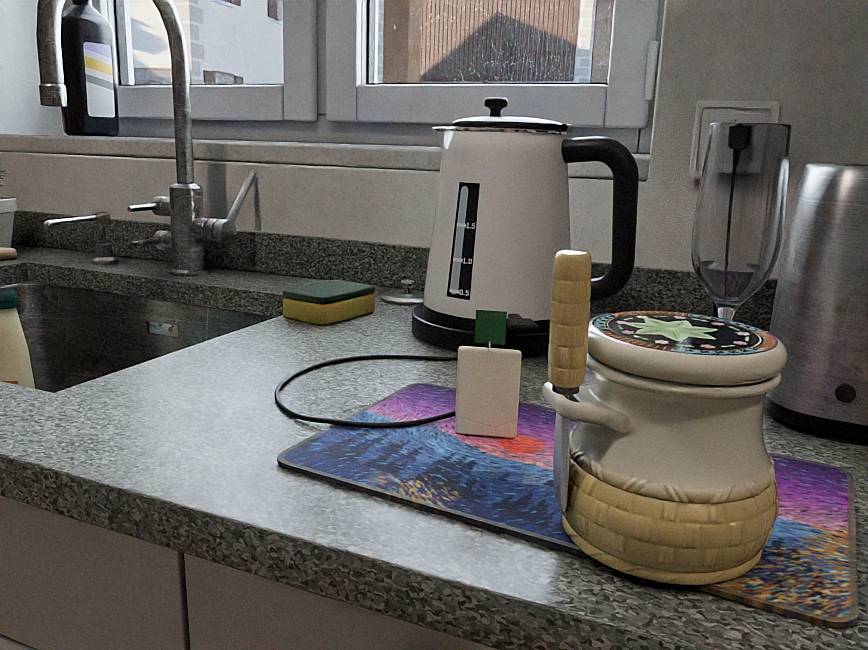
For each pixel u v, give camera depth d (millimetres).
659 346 321
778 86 788
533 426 516
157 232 1073
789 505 411
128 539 466
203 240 1034
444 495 410
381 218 1014
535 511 396
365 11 1235
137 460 450
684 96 828
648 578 333
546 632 323
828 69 766
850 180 487
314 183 1044
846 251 489
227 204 1113
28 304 1125
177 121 1010
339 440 481
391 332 774
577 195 900
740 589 330
